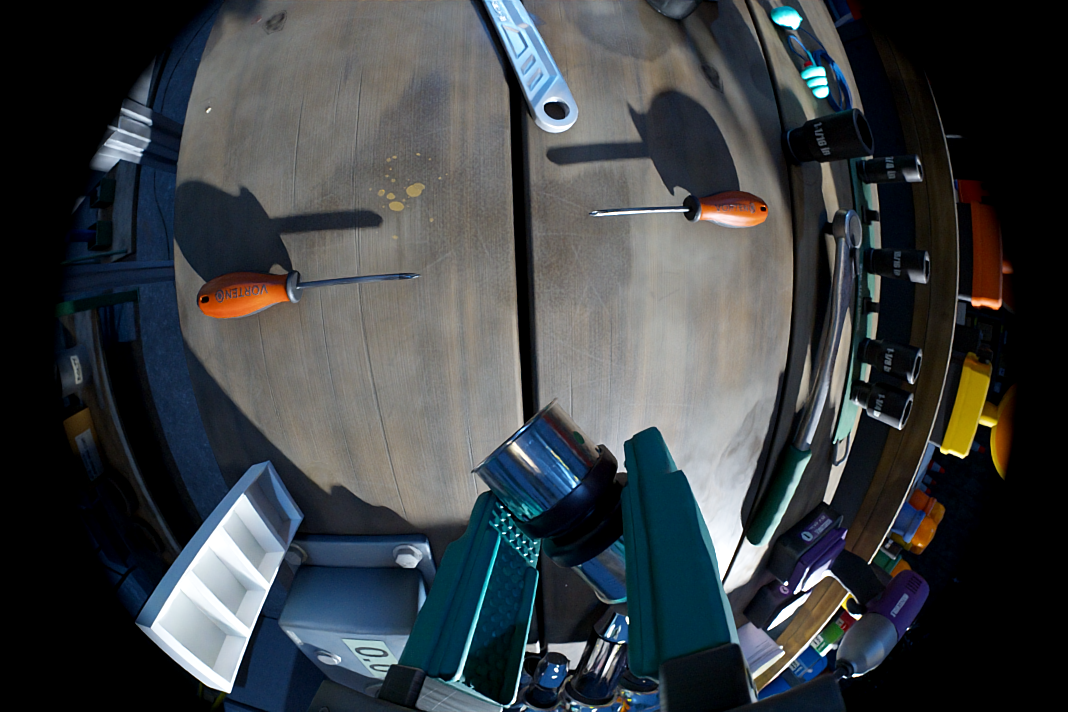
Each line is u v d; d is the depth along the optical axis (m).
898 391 0.231
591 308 0.203
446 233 0.175
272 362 0.166
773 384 0.258
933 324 0.250
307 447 0.183
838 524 0.314
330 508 0.195
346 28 0.122
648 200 0.194
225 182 0.130
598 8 0.151
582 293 0.199
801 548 0.304
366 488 0.198
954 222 0.180
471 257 0.181
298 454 0.182
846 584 0.240
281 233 0.151
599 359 0.212
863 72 0.232
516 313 0.196
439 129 0.158
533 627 0.270
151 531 0.587
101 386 0.467
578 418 0.218
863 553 0.341
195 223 0.130
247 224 0.143
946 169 0.164
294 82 0.125
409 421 0.194
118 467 0.527
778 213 0.220
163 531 0.623
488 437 0.208
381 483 0.199
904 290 0.305
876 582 0.204
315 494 0.191
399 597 0.176
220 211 0.134
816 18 0.176
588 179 0.183
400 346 0.183
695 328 0.223
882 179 0.202
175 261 0.131
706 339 0.228
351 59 0.131
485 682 0.054
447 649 0.053
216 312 0.131
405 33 0.134
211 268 0.141
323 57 0.125
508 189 0.176
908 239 0.278
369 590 0.178
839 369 0.288
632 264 0.202
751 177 0.207
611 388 0.219
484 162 0.169
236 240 0.143
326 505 0.194
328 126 0.141
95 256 0.413
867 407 0.269
